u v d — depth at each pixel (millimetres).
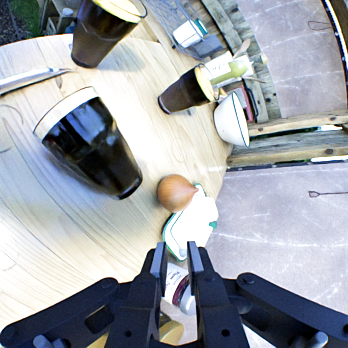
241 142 460
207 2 361
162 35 296
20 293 73
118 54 189
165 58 298
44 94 112
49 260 112
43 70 94
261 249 280
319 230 205
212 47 363
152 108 254
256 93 639
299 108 557
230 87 739
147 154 240
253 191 465
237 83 694
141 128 232
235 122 409
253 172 554
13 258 80
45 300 93
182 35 297
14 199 93
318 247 180
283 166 467
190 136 354
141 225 222
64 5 292
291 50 363
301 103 529
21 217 97
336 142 318
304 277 158
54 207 128
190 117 363
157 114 264
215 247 364
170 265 227
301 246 214
